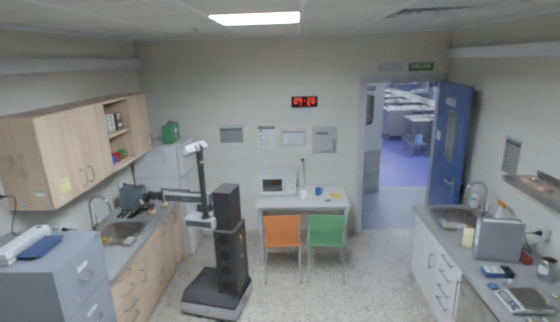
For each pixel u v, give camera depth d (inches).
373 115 233.34
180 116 178.30
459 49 150.80
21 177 90.29
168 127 160.93
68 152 98.57
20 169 89.62
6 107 93.50
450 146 157.62
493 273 93.99
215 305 129.21
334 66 167.91
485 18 118.94
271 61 168.38
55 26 100.42
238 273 128.43
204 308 130.68
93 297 88.67
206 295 130.55
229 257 125.39
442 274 113.09
